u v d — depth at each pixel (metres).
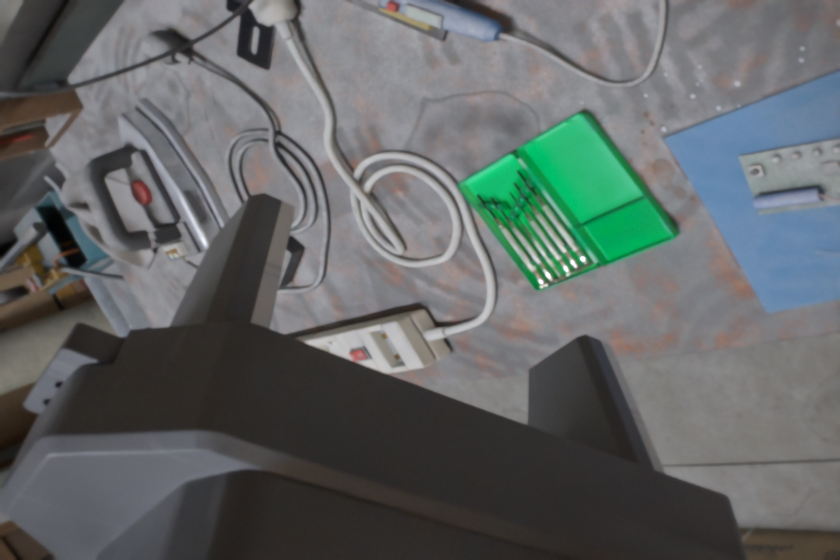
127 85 0.900
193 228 0.859
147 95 0.879
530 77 0.530
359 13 0.605
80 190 1.079
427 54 0.580
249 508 0.084
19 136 1.095
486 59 0.547
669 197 0.502
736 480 1.674
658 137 0.487
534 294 0.623
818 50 0.394
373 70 0.625
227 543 0.079
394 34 0.592
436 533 0.095
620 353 0.591
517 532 0.100
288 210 0.158
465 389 2.171
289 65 0.690
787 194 0.431
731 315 0.510
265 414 0.092
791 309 0.478
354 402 0.102
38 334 1.861
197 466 0.088
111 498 0.095
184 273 1.016
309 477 0.090
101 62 0.919
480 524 0.098
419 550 0.091
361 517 0.090
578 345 0.184
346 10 0.612
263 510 0.084
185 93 0.823
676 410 1.705
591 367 0.175
